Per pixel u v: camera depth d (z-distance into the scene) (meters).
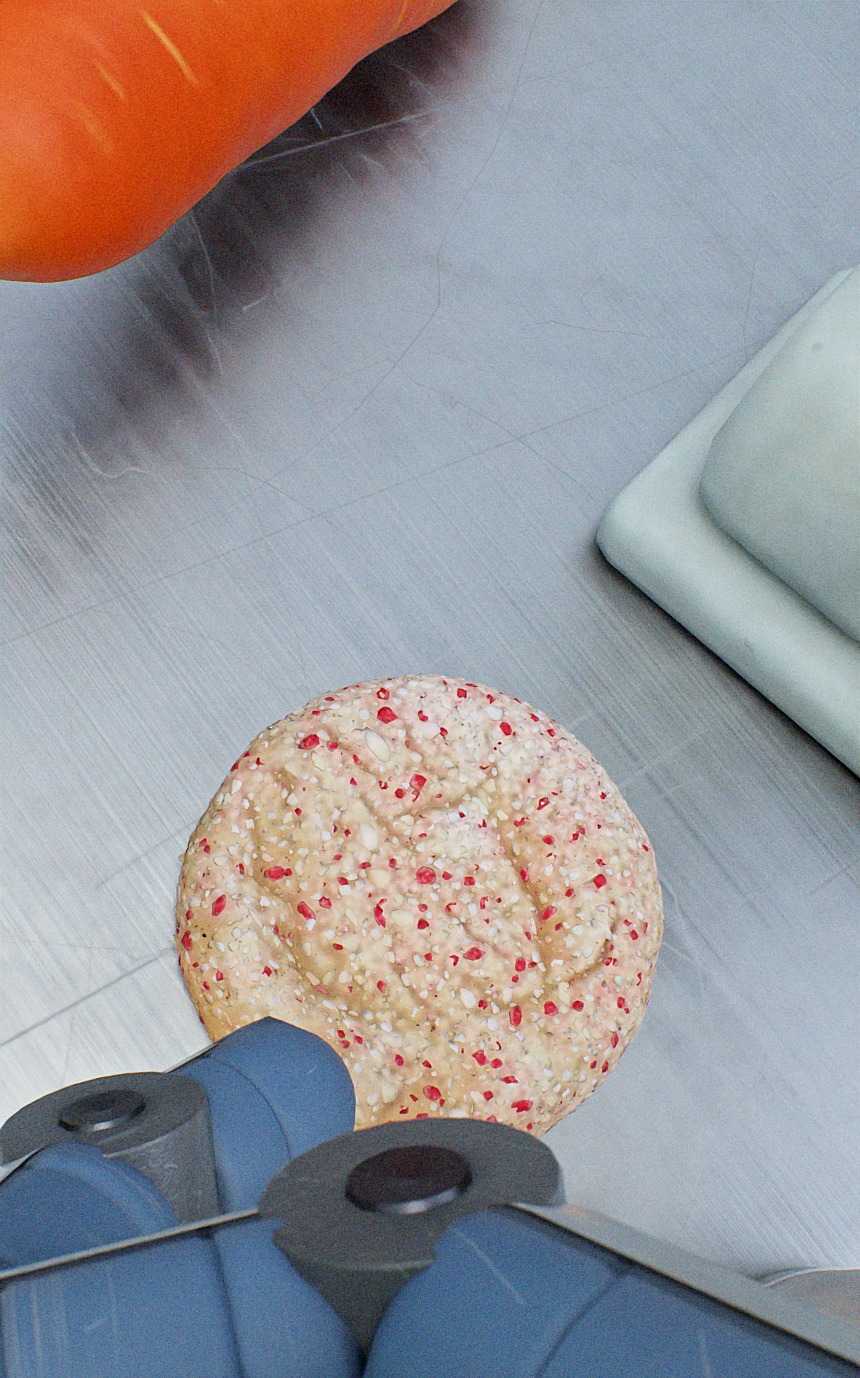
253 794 0.209
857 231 0.294
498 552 0.246
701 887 0.231
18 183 0.171
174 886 0.212
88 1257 0.076
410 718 0.217
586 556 0.250
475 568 0.244
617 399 0.264
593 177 0.283
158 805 0.216
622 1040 0.207
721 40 0.306
